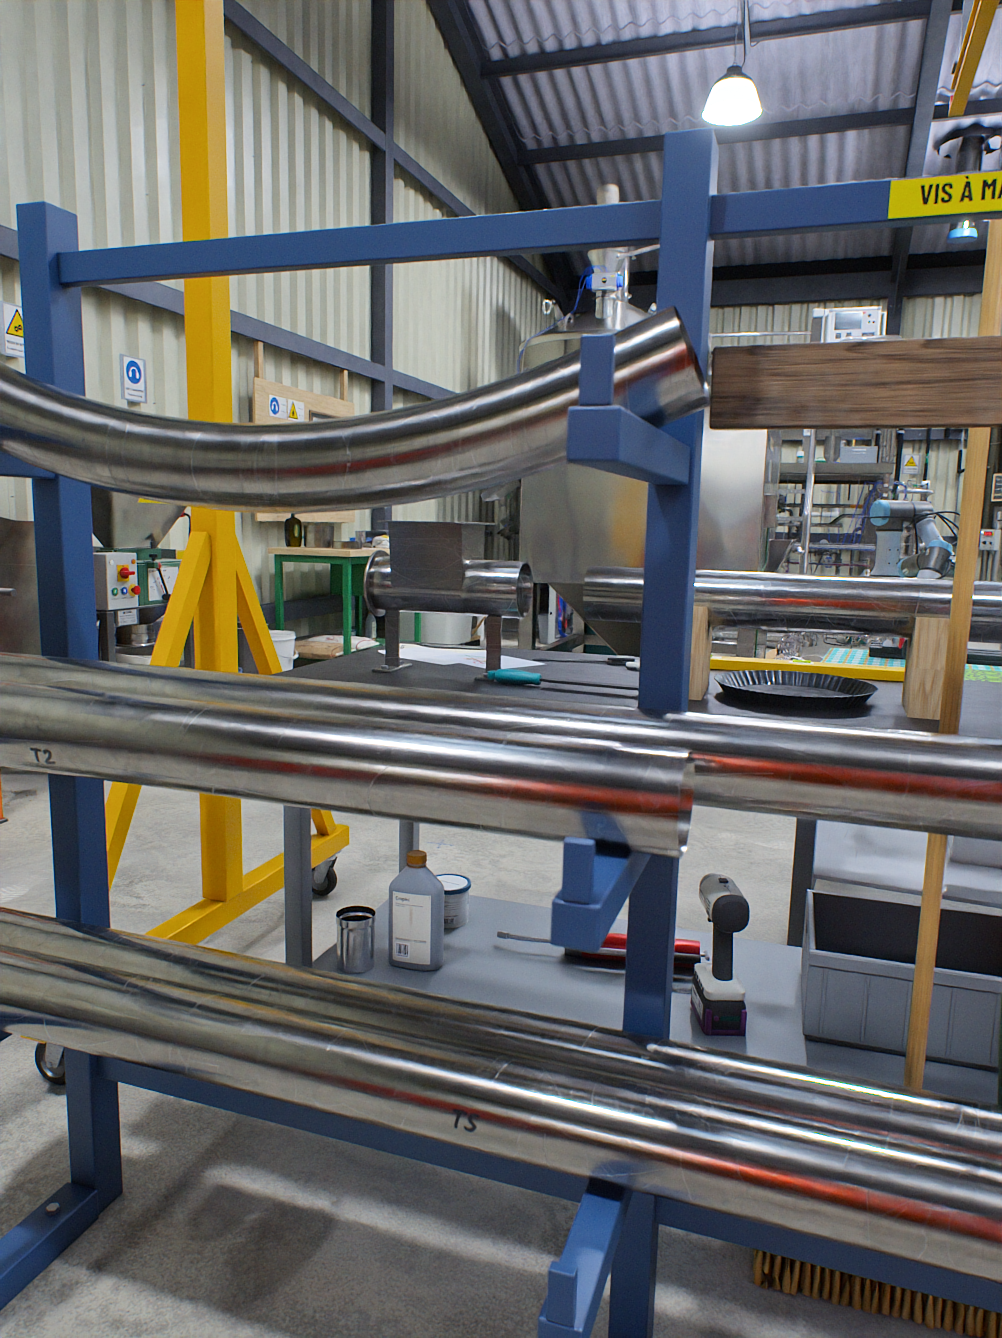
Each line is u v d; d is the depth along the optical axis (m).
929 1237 0.834
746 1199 0.885
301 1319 1.291
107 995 1.144
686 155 0.965
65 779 1.361
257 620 2.263
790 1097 0.978
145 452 1.045
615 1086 0.970
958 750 0.890
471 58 8.397
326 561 5.953
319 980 1.179
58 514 1.296
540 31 8.396
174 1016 1.107
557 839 0.863
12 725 1.038
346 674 1.792
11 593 3.113
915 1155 0.873
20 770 3.992
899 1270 1.079
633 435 0.718
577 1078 0.982
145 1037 1.106
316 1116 1.322
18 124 4.159
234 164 5.683
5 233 4.005
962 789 0.874
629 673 1.885
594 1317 0.842
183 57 1.925
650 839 0.820
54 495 1.293
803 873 2.324
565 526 4.349
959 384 0.967
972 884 2.315
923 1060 1.276
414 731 0.908
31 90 4.238
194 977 1.210
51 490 1.294
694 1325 1.297
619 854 0.847
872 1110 0.955
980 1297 1.053
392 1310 1.310
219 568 2.081
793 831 3.427
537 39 8.513
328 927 2.531
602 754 0.844
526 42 8.541
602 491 4.269
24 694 1.058
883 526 2.754
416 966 1.876
